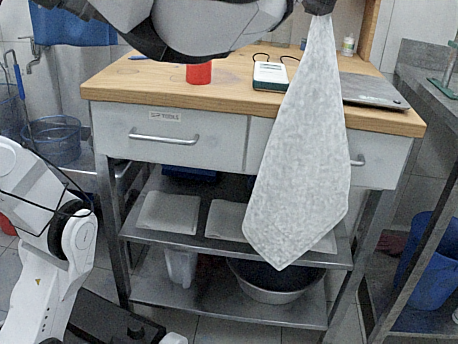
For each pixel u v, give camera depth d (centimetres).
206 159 78.9
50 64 136.0
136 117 75.8
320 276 108.3
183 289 115.5
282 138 68.2
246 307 110.8
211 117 73.7
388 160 73.1
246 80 80.2
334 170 68.6
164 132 76.9
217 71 84.9
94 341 93.5
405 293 96.2
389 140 70.7
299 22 116.7
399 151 71.6
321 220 73.8
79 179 119.3
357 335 119.9
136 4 23.7
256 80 73.4
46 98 144.3
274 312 109.6
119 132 78.3
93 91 72.7
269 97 71.7
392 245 139.4
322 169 68.8
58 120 149.2
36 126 138.7
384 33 114.1
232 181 121.3
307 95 64.4
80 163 135.6
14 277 130.9
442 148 132.2
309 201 72.1
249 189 114.7
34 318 73.9
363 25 110.8
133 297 110.9
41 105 146.4
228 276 121.7
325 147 67.0
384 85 81.0
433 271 103.0
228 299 113.2
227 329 120.8
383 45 116.2
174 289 115.2
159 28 28.6
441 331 105.4
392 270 129.3
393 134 70.1
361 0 109.8
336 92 63.7
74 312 100.0
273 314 108.9
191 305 110.2
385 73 121.1
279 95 73.2
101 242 153.1
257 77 73.6
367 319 125.9
